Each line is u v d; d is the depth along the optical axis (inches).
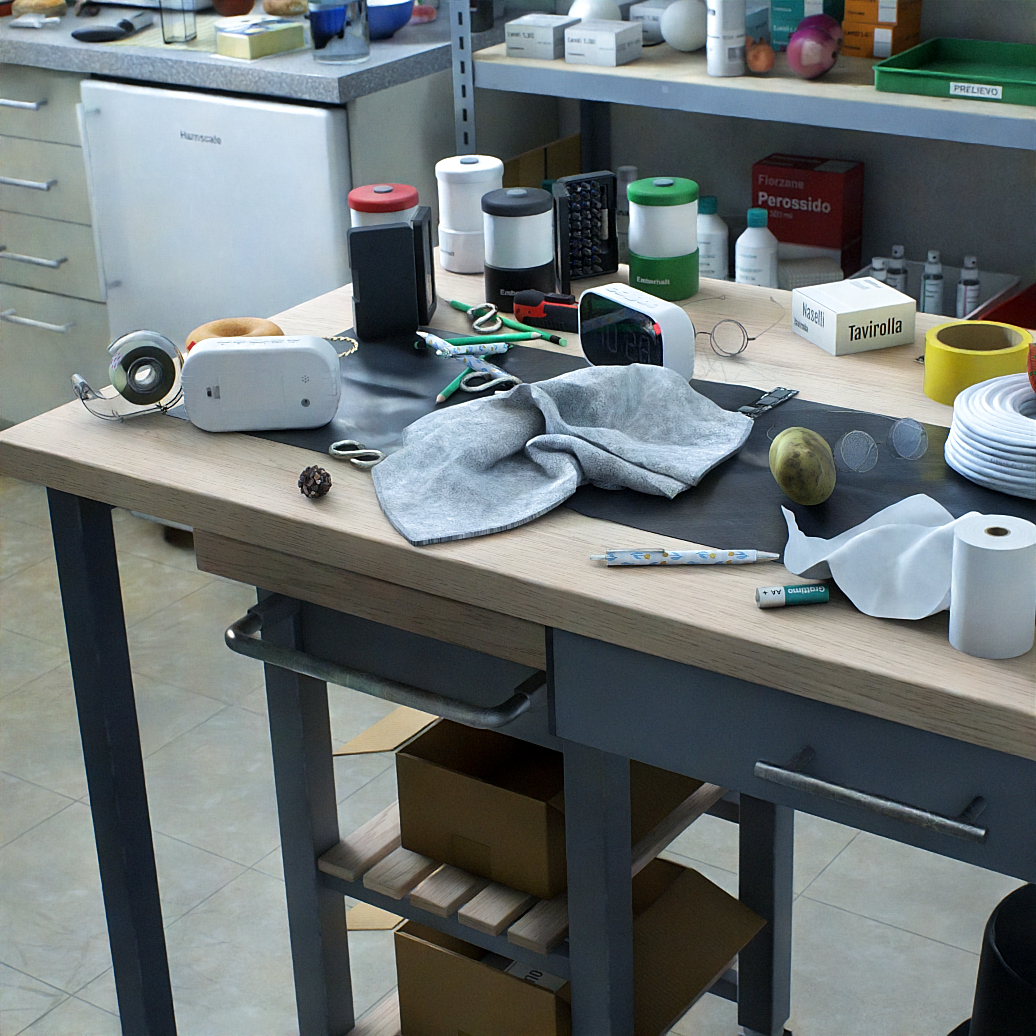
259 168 130.67
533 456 65.78
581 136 142.66
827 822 112.41
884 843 110.32
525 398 67.84
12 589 143.23
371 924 84.81
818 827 111.98
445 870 80.51
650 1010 79.92
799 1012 97.45
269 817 114.91
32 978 102.06
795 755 56.67
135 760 77.20
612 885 73.21
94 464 68.88
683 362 72.03
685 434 68.24
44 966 102.93
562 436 65.37
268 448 69.57
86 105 137.57
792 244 132.36
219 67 129.58
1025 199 127.42
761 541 61.24
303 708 79.09
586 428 65.84
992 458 62.93
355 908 87.29
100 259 139.74
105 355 147.73
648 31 131.44
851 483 64.95
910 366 74.65
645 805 77.72
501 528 62.50
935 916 104.10
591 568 60.04
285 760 80.46
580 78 124.06
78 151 141.87
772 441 68.28
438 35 135.49
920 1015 96.92
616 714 60.75
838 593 57.96
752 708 57.75
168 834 113.68
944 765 54.72
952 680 53.11
